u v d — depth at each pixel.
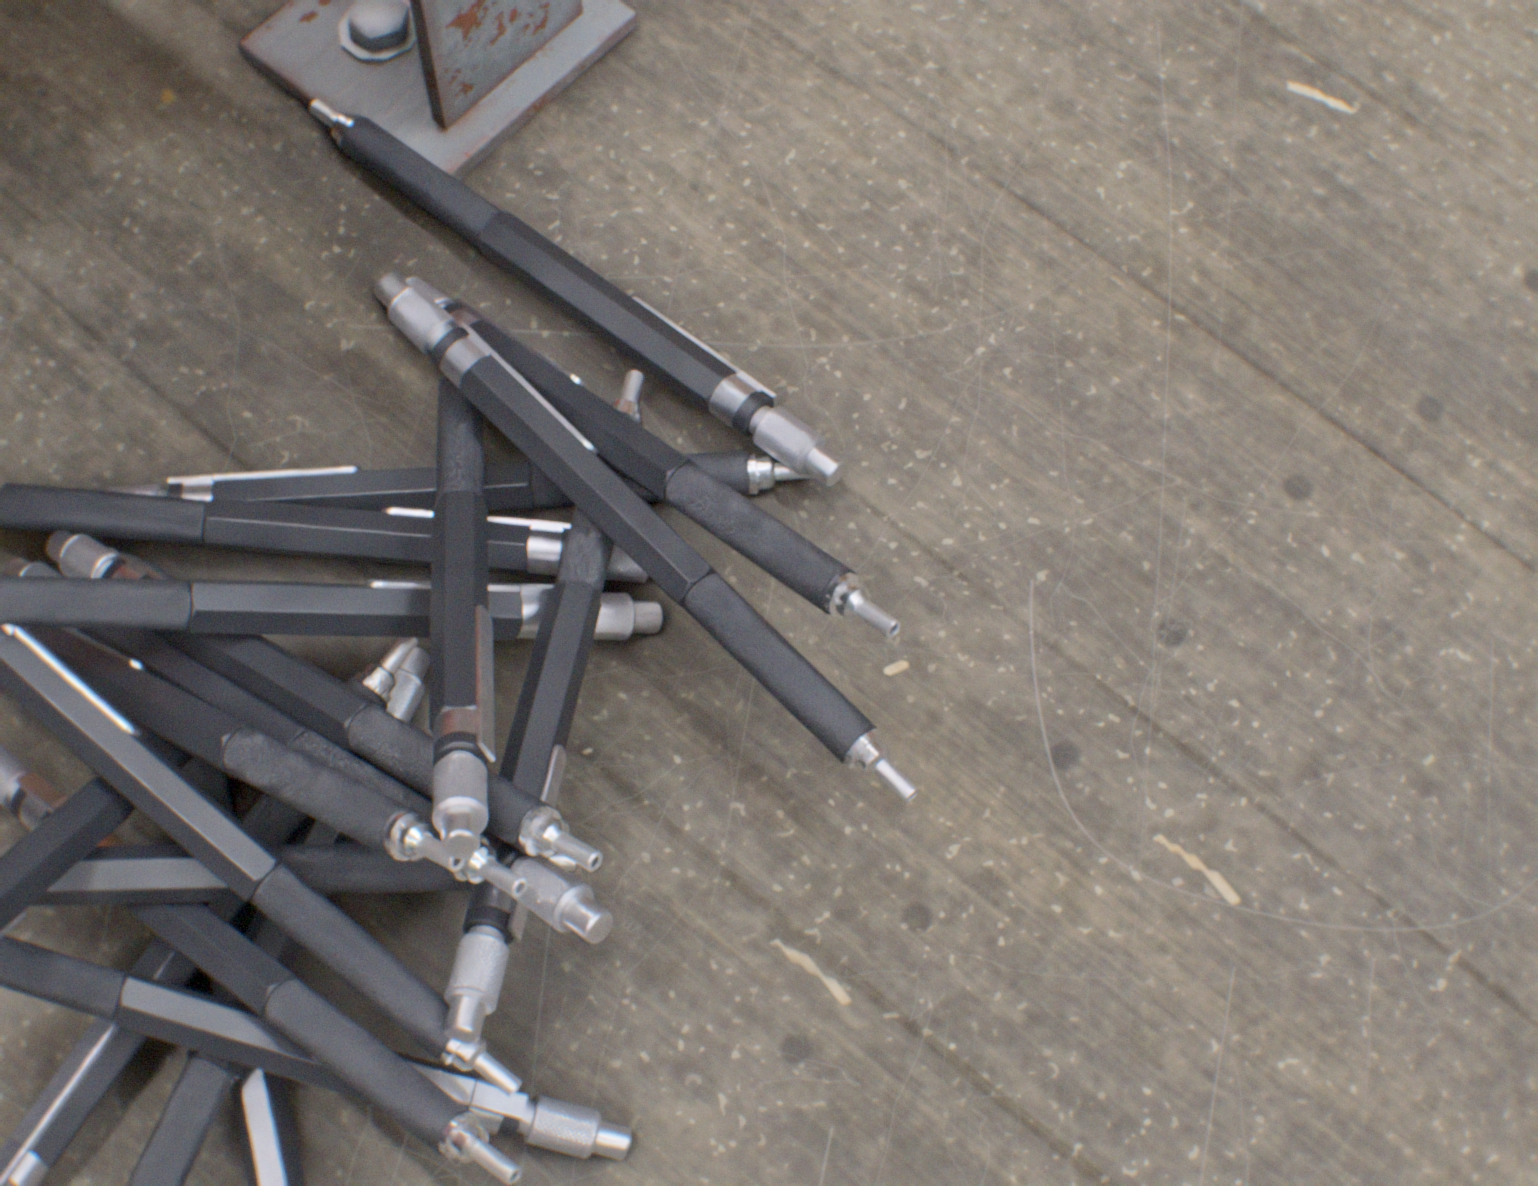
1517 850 0.452
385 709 0.450
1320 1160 0.428
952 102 0.526
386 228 0.513
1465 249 0.510
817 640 0.472
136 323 0.504
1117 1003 0.441
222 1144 0.431
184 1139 0.411
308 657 0.471
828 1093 0.435
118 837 0.433
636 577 0.473
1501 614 0.473
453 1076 0.419
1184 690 0.467
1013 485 0.486
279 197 0.517
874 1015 0.441
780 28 0.535
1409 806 0.457
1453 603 0.474
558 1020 0.441
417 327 0.471
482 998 0.405
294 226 0.514
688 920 0.449
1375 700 0.466
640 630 0.469
